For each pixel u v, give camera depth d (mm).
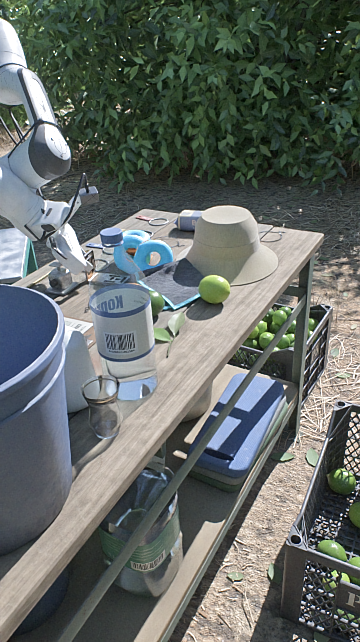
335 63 4471
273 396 1522
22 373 504
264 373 1868
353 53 3914
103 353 807
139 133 4232
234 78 3547
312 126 3997
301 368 1630
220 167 4240
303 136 4347
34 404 531
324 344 2029
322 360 2071
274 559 1399
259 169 4336
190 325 1048
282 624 1249
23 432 537
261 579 1352
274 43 6014
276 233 1454
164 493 897
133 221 1609
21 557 611
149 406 836
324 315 1980
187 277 1199
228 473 1298
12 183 1048
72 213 1141
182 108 4050
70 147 5597
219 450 1346
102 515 676
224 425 1427
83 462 738
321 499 1545
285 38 4491
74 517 656
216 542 1236
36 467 578
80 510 665
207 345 981
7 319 699
